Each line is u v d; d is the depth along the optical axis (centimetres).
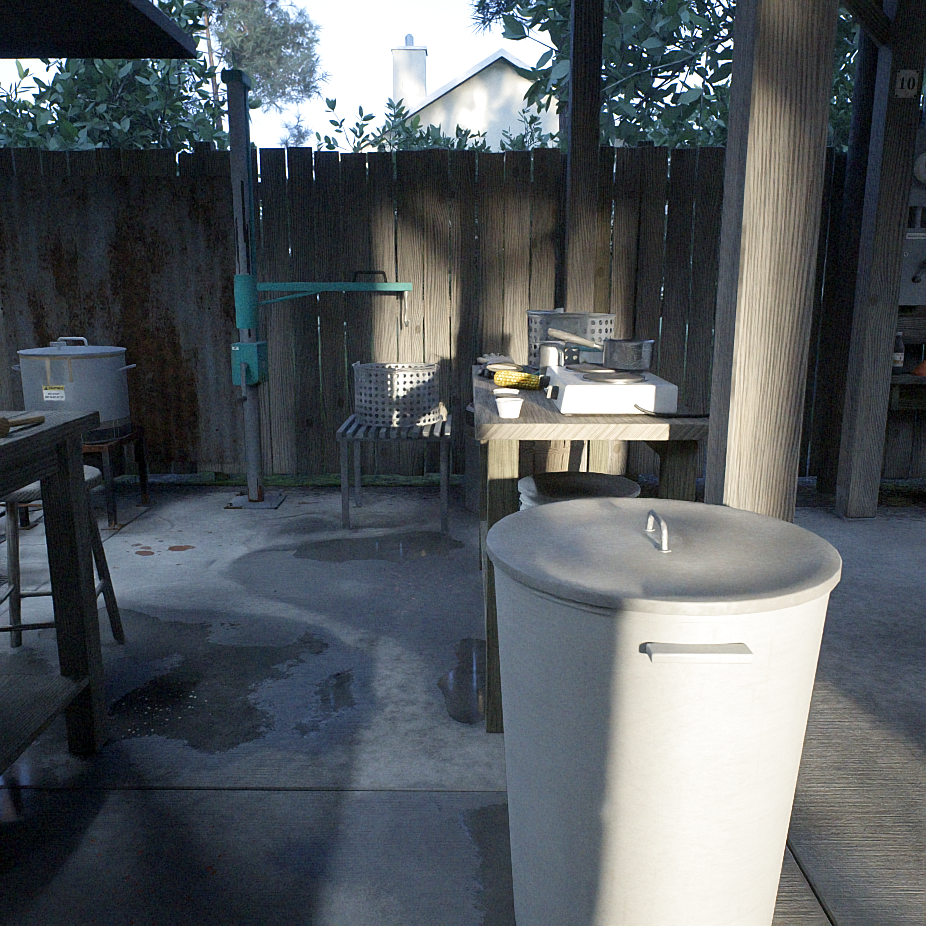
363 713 217.5
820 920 147.1
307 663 246.0
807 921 146.8
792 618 112.5
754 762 116.6
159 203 434.6
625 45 1010.2
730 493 163.0
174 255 441.0
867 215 372.8
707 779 115.1
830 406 436.3
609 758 116.7
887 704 222.2
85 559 192.7
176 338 450.2
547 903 130.7
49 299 446.6
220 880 156.9
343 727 210.7
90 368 370.5
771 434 160.5
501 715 207.2
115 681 234.9
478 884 155.8
